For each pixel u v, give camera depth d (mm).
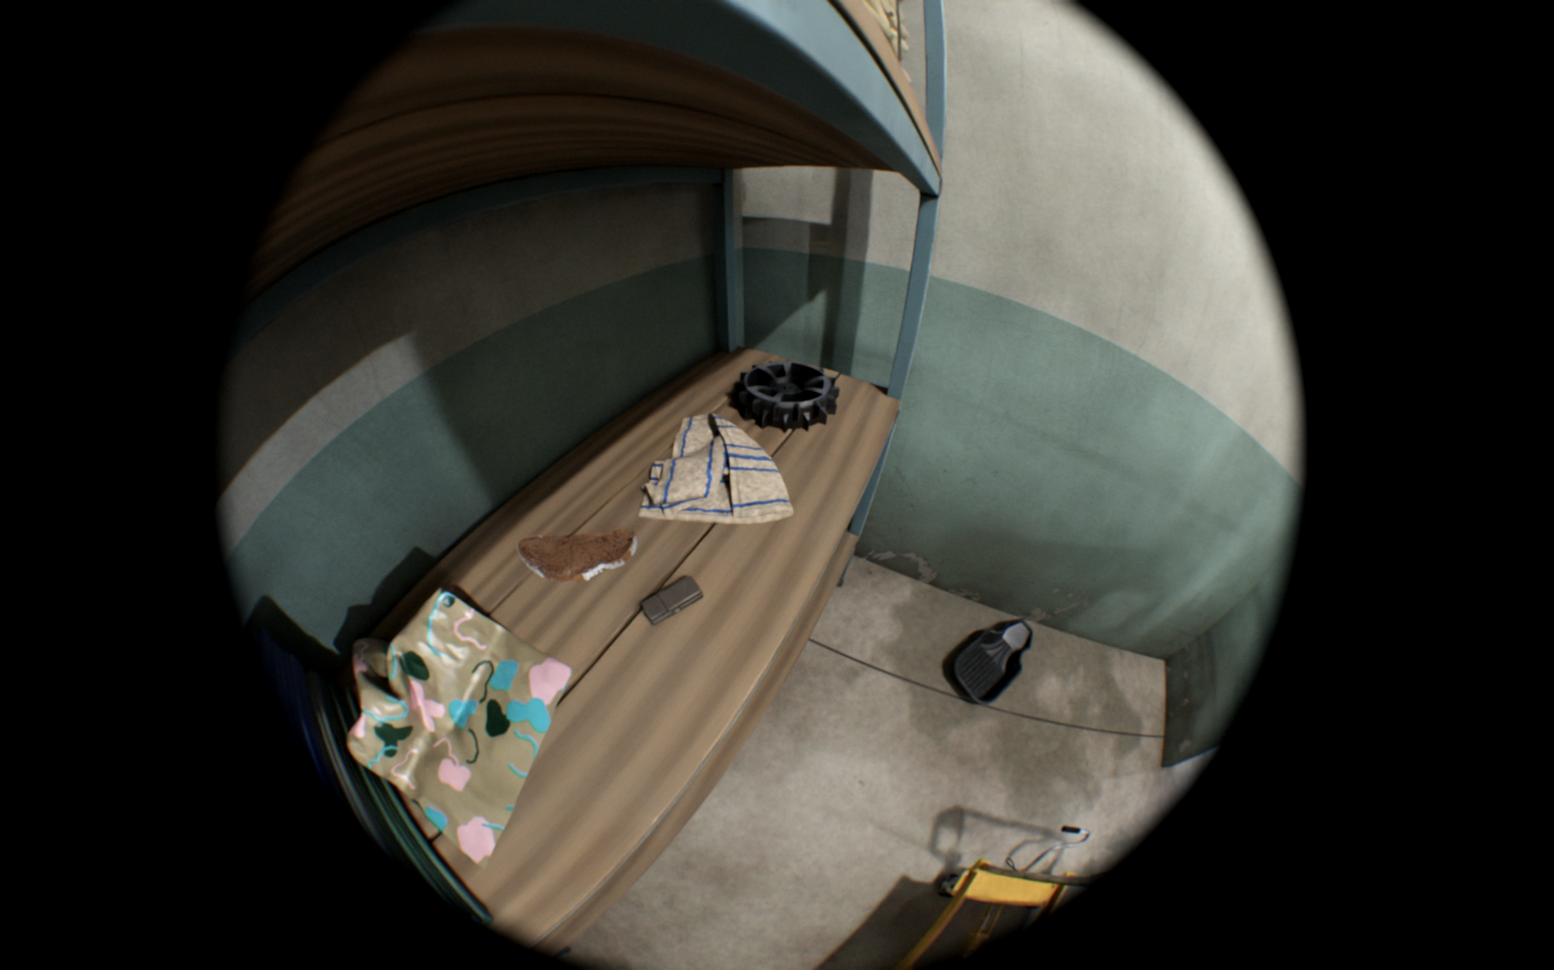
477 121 91
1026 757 607
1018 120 337
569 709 260
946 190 521
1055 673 813
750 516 465
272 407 110
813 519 468
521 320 427
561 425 566
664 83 122
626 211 505
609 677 295
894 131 137
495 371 417
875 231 657
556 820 161
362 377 230
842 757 745
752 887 416
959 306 656
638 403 695
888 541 1184
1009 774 580
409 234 198
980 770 624
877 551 1244
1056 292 507
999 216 492
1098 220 362
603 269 522
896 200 590
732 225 689
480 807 139
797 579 397
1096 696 675
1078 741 571
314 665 138
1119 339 458
